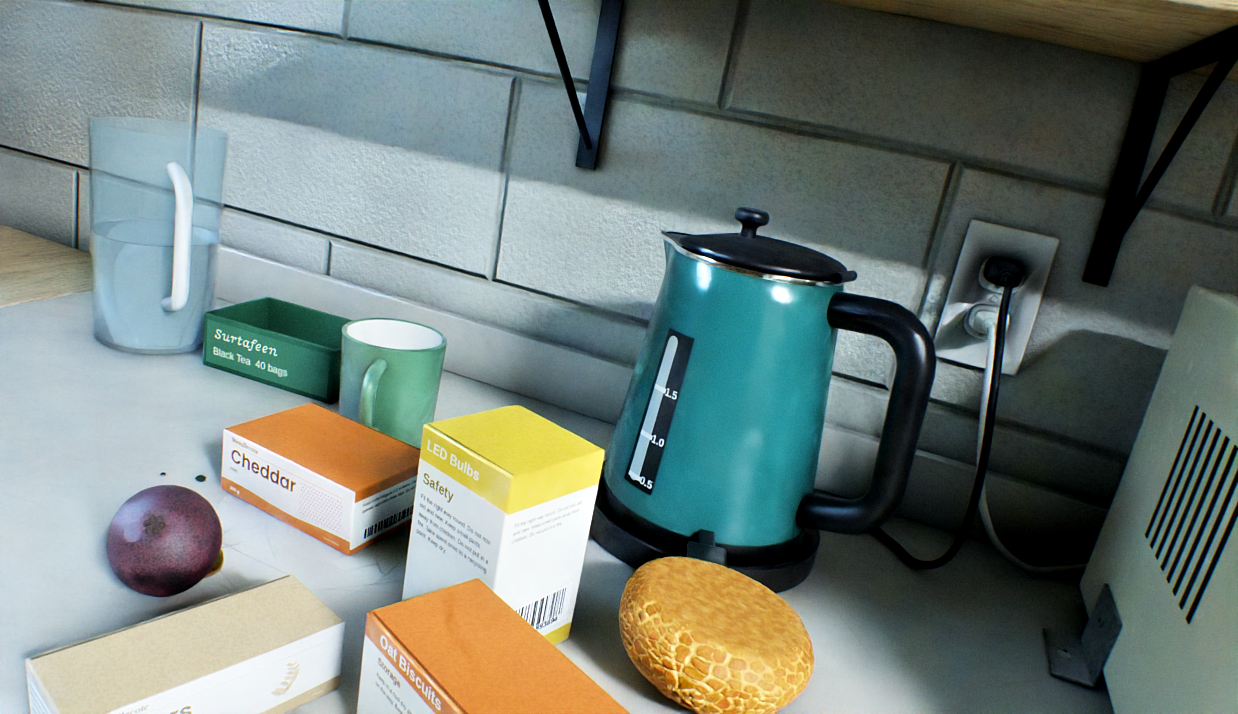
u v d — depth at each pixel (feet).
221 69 3.038
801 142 2.363
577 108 2.404
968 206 2.242
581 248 2.677
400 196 2.879
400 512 1.869
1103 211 2.108
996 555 2.311
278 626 1.307
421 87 2.758
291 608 1.354
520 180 2.703
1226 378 1.523
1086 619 2.046
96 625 1.410
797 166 2.381
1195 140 2.004
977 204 2.233
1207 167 2.006
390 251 2.944
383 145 2.859
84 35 3.257
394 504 1.840
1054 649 1.869
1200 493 1.501
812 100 2.328
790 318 1.769
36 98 3.434
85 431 2.045
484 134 2.713
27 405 2.109
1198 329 1.745
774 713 1.410
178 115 3.159
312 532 1.794
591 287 2.695
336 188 2.967
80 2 3.229
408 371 2.121
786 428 1.833
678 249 1.884
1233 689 1.176
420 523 1.512
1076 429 2.263
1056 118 2.116
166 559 1.417
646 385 1.921
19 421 2.022
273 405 2.395
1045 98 2.115
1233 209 2.004
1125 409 2.204
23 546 1.567
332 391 2.460
